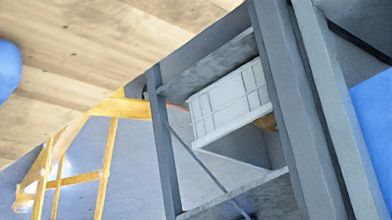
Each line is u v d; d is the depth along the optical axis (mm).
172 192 1579
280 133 1367
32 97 260
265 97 1567
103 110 1851
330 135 1380
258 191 1420
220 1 220
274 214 1620
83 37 226
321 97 1318
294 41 1407
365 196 1192
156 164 2610
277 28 1401
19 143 297
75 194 2773
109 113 1856
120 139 2321
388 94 1274
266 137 2000
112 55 240
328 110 1297
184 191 2988
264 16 1439
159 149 1648
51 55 234
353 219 1281
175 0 215
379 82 1295
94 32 225
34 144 301
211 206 1467
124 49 238
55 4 207
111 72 252
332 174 1252
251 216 1601
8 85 215
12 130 284
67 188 2689
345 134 1255
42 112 273
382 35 1572
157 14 221
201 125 1699
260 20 1445
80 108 275
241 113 1609
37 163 2247
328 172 1243
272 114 1826
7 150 302
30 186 2367
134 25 225
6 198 2673
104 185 1952
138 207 3092
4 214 2851
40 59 235
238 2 223
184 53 1842
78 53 235
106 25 222
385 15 1488
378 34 1564
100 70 249
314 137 1266
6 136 288
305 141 1272
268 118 1836
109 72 252
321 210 1208
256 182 1386
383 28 1541
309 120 1284
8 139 292
